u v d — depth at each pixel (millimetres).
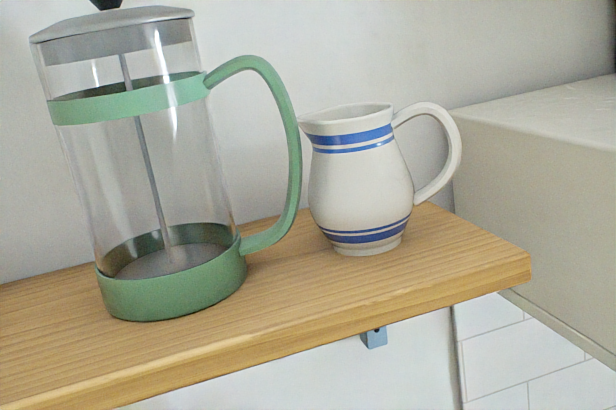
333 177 407
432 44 553
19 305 444
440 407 660
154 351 347
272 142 533
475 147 525
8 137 471
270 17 506
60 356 359
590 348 438
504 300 639
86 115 343
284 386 598
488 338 645
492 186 513
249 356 350
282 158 539
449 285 377
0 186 479
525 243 486
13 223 488
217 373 347
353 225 408
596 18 595
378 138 403
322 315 358
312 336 358
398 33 541
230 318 370
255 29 505
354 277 396
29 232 493
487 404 667
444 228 451
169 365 337
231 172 529
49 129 478
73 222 501
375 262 413
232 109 516
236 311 378
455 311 624
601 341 424
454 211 604
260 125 526
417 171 581
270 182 541
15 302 450
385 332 587
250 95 517
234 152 525
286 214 406
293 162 394
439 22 550
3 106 465
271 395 596
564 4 581
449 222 461
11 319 422
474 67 571
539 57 588
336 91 538
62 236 502
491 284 386
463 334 634
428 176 585
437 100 568
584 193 405
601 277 409
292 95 527
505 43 574
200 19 490
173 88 351
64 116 351
